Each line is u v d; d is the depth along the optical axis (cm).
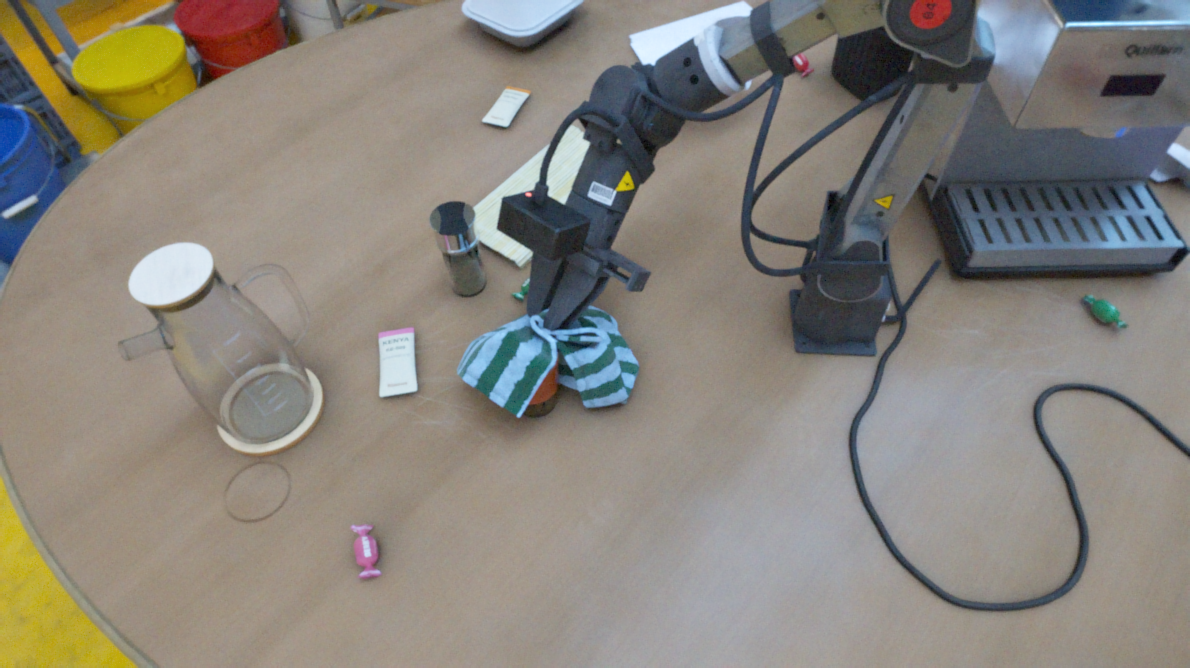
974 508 72.7
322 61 120.3
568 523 72.9
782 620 66.9
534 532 72.4
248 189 102.6
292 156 106.5
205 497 75.4
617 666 65.0
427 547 71.8
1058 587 67.9
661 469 76.0
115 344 87.3
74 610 168.2
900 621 66.6
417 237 96.3
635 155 66.1
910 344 84.4
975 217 88.5
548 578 69.7
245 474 76.8
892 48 102.8
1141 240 89.4
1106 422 77.9
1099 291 88.3
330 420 80.4
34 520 74.3
